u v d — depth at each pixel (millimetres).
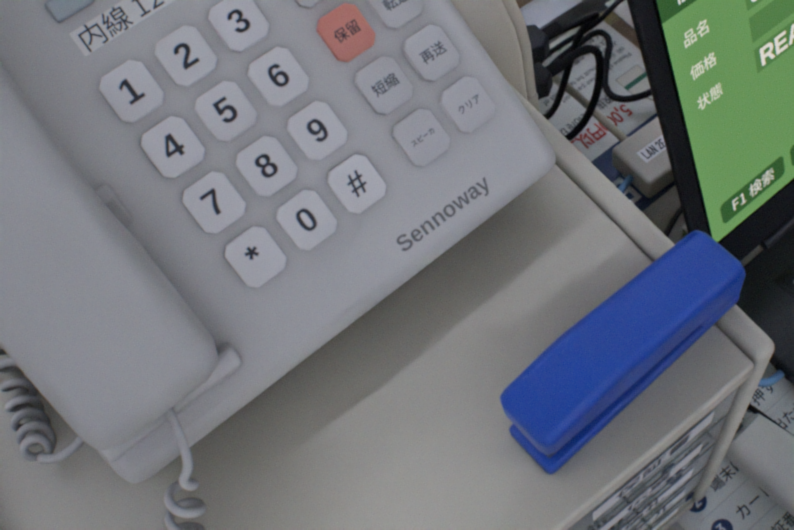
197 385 253
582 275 332
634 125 689
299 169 295
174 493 269
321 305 295
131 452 271
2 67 238
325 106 295
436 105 313
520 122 324
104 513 292
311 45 298
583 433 293
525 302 327
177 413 266
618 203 348
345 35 299
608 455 294
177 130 278
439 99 313
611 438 297
